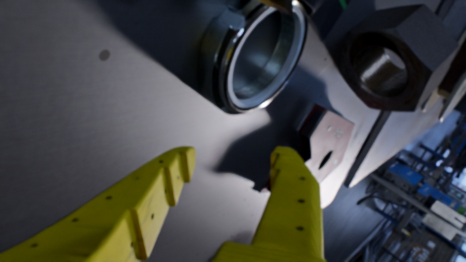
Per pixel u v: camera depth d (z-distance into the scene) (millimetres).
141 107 185
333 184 583
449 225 5166
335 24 295
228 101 208
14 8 120
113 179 198
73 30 138
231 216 346
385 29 291
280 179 99
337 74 353
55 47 137
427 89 305
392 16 309
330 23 284
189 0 172
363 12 322
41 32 130
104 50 153
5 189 153
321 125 346
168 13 167
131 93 176
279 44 244
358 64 333
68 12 133
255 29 221
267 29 230
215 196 299
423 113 881
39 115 146
